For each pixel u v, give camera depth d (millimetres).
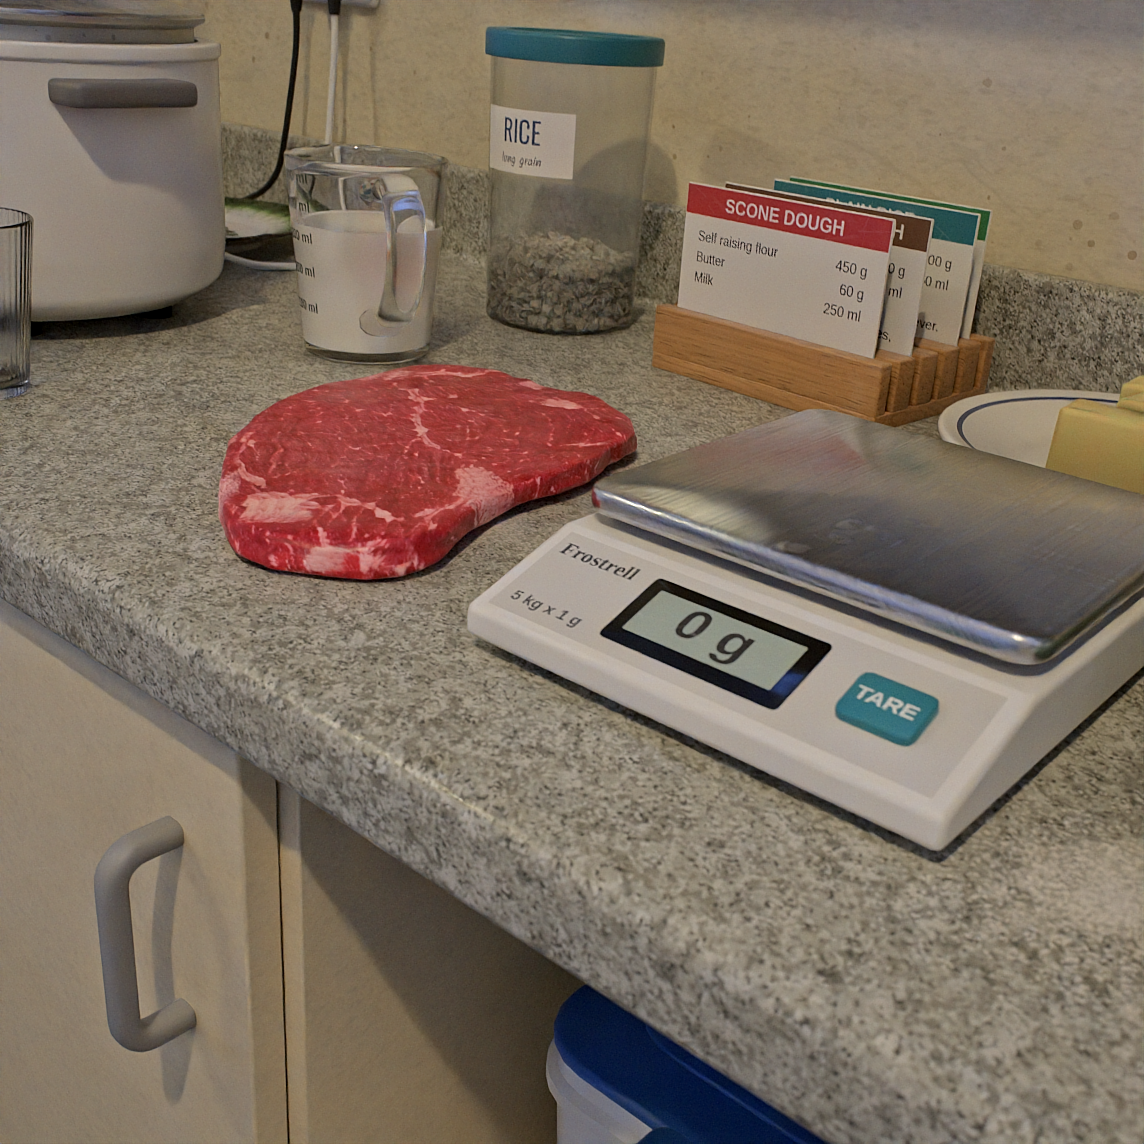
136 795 561
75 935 648
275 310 925
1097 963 334
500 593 464
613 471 657
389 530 522
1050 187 817
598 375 821
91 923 631
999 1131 287
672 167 1000
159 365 779
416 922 592
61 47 736
